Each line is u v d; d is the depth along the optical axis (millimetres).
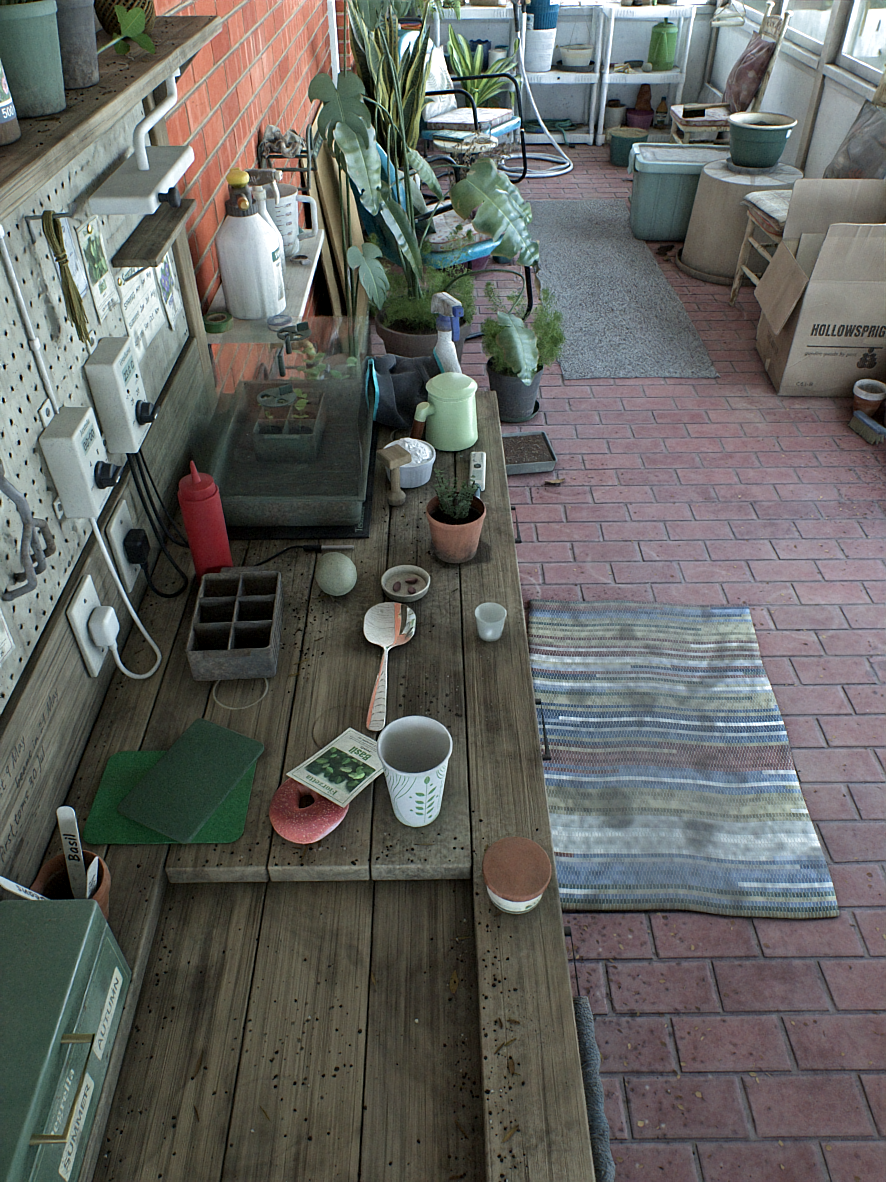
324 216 3495
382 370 1603
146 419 1170
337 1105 779
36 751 931
